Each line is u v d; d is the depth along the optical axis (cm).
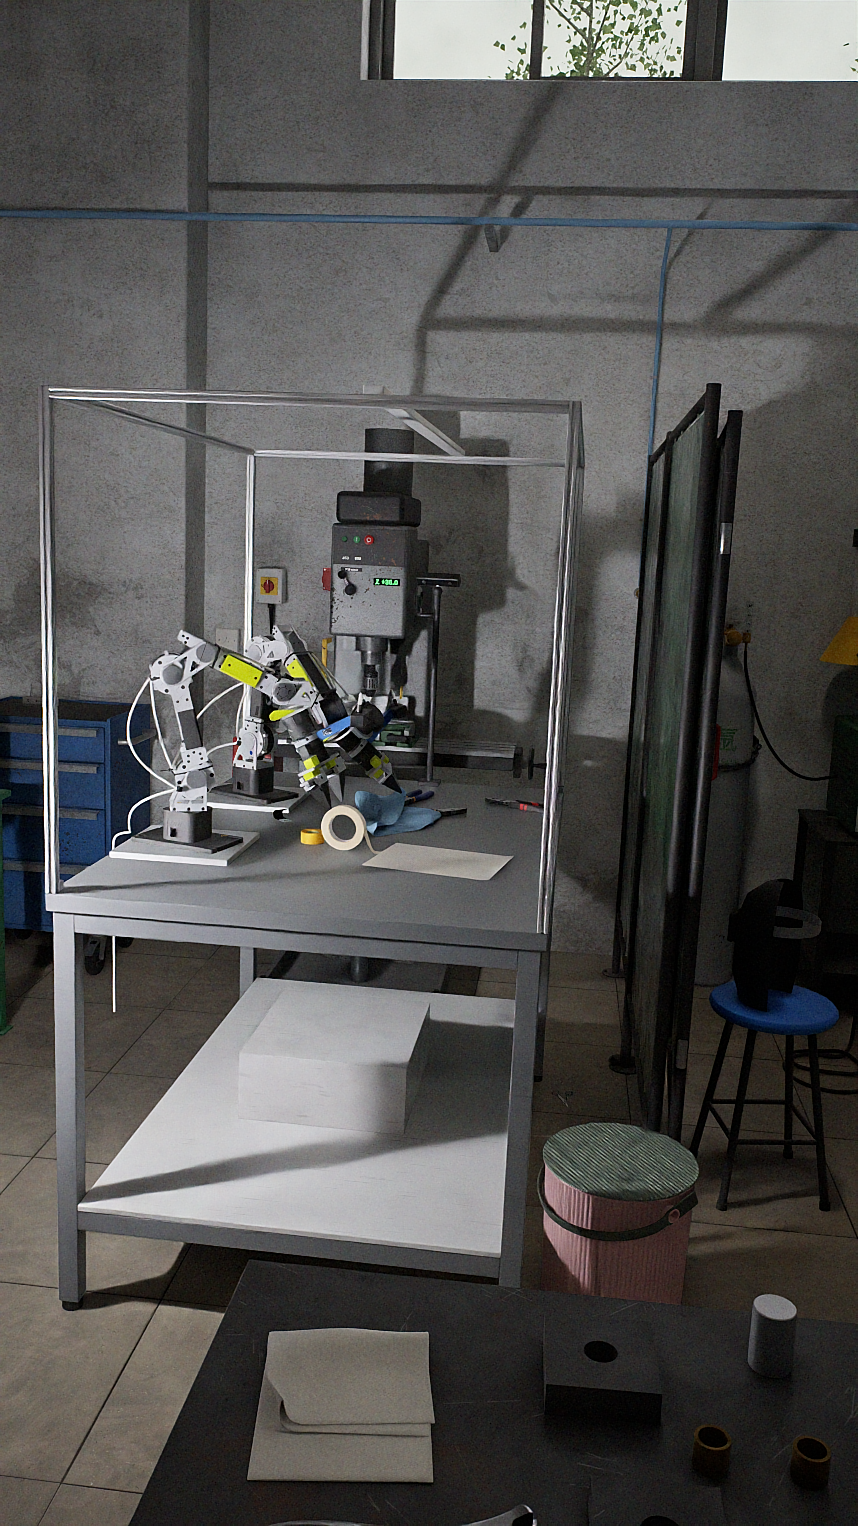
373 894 235.9
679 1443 103.0
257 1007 343.6
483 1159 263.7
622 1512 91.5
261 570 455.1
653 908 303.3
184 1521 92.6
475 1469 99.1
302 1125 275.5
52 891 226.9
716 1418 106.2
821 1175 292.5
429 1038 327.2
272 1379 105.8
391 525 385.2
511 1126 224.4
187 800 265.8
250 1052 274.9
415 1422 103.4
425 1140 271.0
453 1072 306.7
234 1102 285.2
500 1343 114.9
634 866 362.5
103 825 415.4
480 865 260.6
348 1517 93.7
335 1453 99.9
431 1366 111.3
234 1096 288.3
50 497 214.1
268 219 413.9
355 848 270.7
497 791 341.1
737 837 434.7
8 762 411.7
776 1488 98.5
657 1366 108.1
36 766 410.8
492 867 259.4
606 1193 232.1
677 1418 106.0
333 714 264.9
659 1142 253.6
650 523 407.8
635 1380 106.1
